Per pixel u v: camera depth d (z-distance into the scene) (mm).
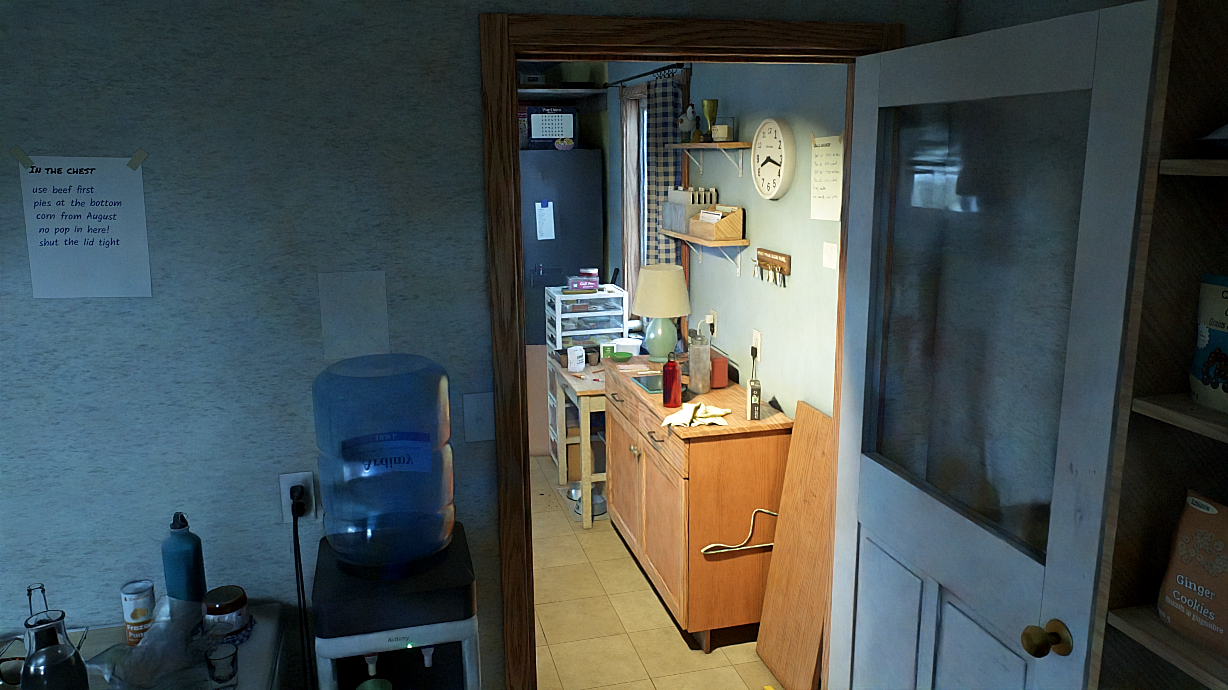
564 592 3676
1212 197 1179
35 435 1817
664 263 4118
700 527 3105
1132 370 1208
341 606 1667
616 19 1926
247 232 1840
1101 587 1286
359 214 1889
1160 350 1209
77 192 1747
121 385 1839
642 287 3881
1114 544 1258
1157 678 1332
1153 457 1244
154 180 1778
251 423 1919
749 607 3221
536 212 5425
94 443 1848
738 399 3375
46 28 1680
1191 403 1181
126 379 1839
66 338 1795
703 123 3830
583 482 4234
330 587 1715
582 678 3078
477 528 2097
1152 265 1177
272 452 1943
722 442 3060
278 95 1803
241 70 1777
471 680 1770
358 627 1684
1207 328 1168
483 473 2073
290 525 1985
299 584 1917
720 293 3763
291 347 1908
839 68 2689
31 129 1707
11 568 1857
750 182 3386
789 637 2984
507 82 1895
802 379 3065
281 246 1862
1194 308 1209
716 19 1981
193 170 1792
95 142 1738
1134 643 1306
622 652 3233
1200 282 1203
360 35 1819
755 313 3419
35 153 1717
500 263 1969
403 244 1924
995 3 2004
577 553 4029
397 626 1703
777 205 3169
